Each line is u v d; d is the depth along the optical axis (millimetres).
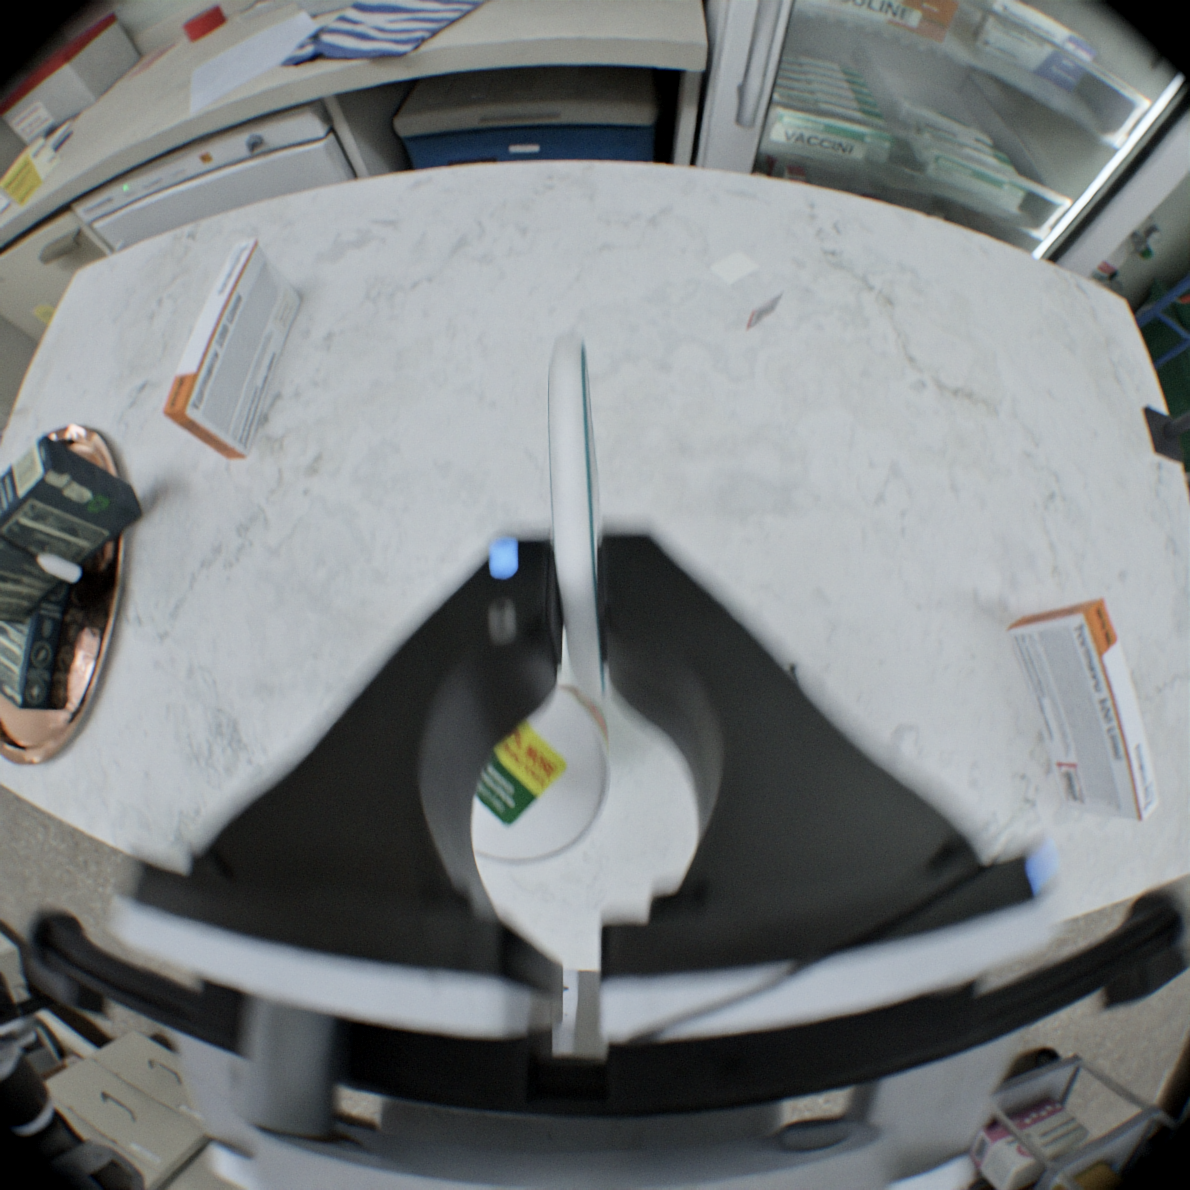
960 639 352
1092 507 368
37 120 427
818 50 638
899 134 445
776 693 64
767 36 291
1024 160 489
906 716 344
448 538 373
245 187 554
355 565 371
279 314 392
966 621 354
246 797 55
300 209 447
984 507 369
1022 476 374
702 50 373
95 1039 939
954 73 546
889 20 310
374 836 52
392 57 379
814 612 358
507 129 585
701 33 369
